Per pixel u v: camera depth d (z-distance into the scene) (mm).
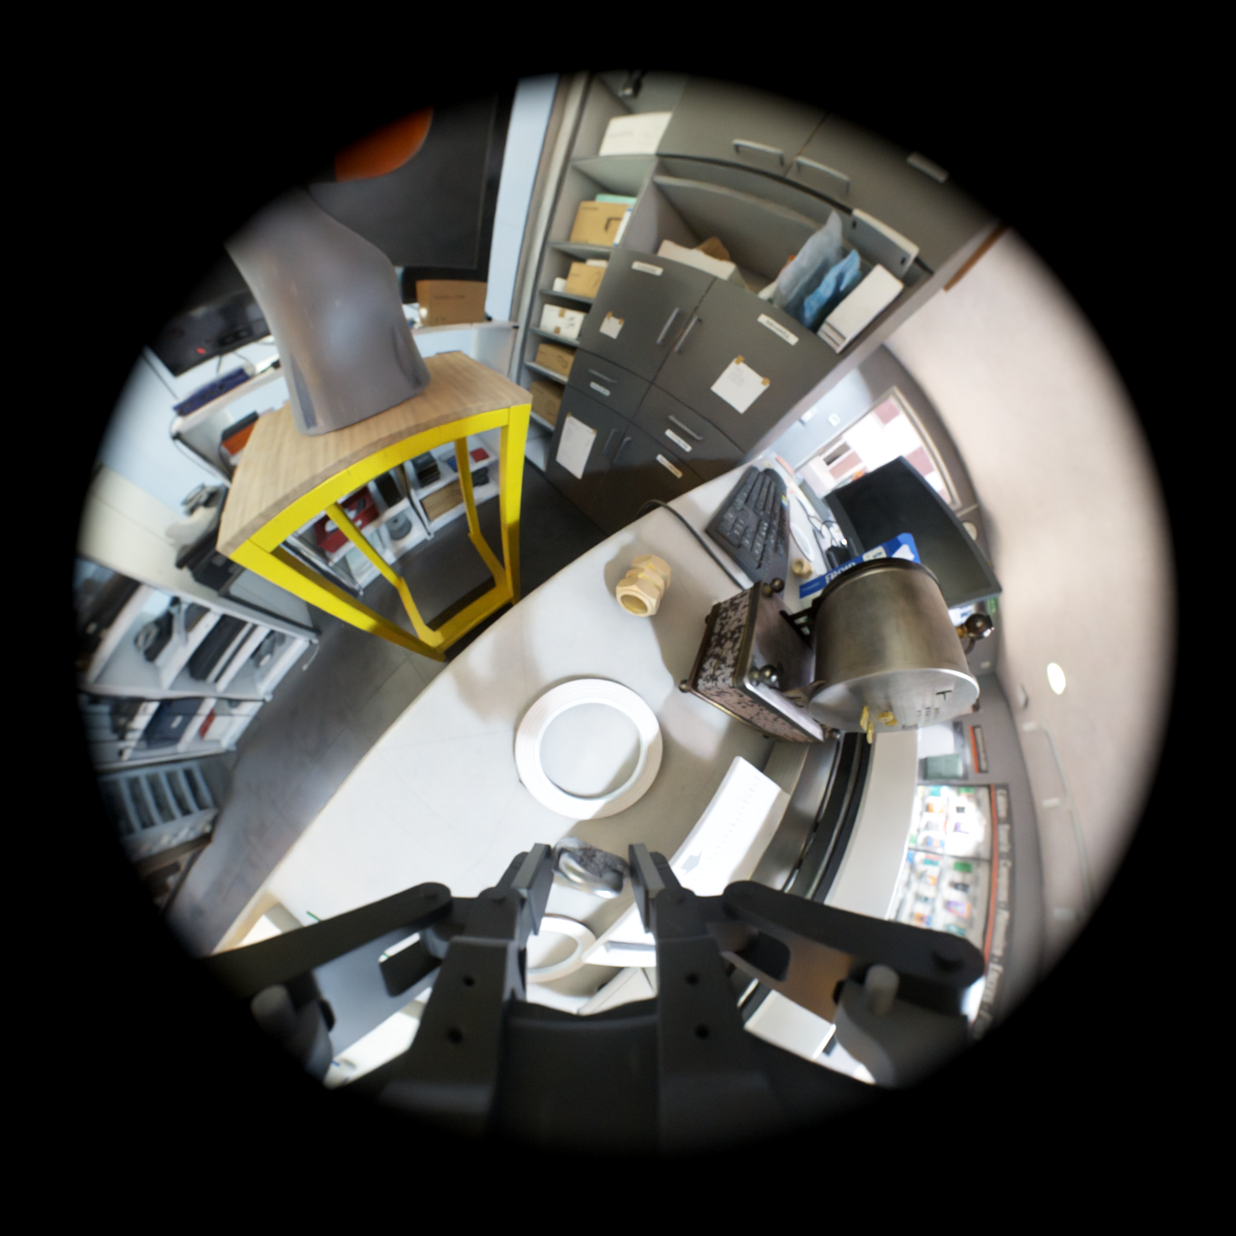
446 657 817
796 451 1377
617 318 349
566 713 152
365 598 681
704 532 270
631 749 161
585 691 157
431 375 166
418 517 722
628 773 153
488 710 131
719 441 560
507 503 425
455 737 116
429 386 159
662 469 768
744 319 219
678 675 195
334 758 398
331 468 88
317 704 423
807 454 1323
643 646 190
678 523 255
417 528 819
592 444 856
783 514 382
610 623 185
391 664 688
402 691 683
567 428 852
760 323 208
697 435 588
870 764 102
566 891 97
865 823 72
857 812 85
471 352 435
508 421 245
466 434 213
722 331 275
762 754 208
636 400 596
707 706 197
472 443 837
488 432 791
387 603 739
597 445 846
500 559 1047
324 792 302
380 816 66
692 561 243
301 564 118
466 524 1015
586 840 122
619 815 139
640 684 180
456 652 848
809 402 388
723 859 98
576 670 164
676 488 794
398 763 89
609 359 498
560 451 987
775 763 184
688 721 186
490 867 87
